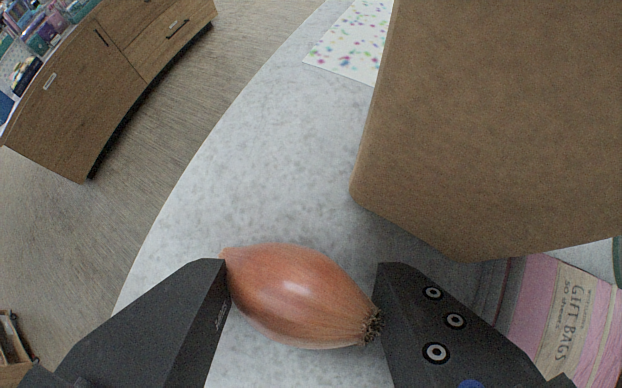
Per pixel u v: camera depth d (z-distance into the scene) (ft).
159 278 0.396
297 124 0.470
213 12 4.350
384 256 0.390
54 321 2.937
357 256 0.393
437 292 0.254
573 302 0.228
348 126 0.463
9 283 3.160
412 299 0.248
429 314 0.223
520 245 0.203
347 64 0.511
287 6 4.843
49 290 3.136
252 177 0.443
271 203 0.427
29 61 1.607
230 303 0.334
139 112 4.152
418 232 0.361
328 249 0.399
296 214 0.419
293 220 0.416
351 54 0.520
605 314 0.205
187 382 0.170
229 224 0.420
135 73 3.541
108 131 3.580
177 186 0.447
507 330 0.238
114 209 3.564
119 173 3.767
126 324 0.181
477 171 0.172
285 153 0.453
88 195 3.690
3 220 3.747
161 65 3.998
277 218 0.419
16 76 1.531
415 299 0.247
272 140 0.463
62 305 3.049
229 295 0.331
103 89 3.076
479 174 0.173
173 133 3.913
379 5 0.586
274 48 4.368
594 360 0.181
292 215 0.419
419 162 0.210
